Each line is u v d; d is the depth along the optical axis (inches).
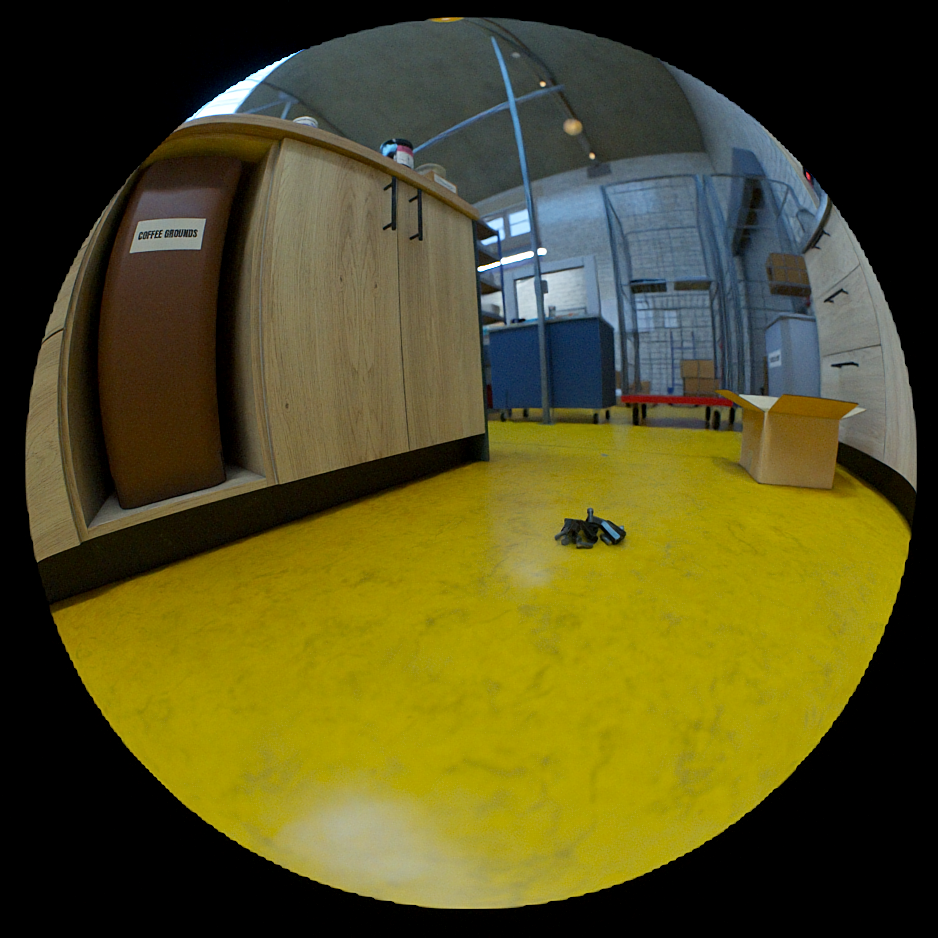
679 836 2.31
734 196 76.20
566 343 80.28
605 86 89.16
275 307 18.86
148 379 13.64
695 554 15.20
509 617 12.54
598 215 171.92
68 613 6.08
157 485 14.98
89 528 9.65
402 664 10.05
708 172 113.87
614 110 107.36
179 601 12.00
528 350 87.41
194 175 10.87
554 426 80.96
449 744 6.80
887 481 13.07
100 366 10.55
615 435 61.05
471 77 104.77
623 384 72.71
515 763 6.06
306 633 11.38
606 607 12.36
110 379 11.21
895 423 9.85
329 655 10.25
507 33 55.64
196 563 16.31
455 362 36.12
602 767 5.46
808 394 32.88
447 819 4.44
